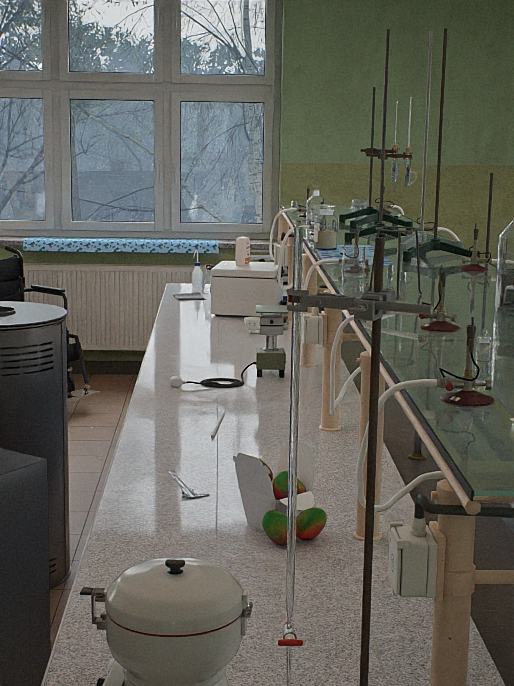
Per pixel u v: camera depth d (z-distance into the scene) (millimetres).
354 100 7949
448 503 1682
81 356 7317
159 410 3827
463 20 7867
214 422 3689
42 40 7998
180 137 8184
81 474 5985
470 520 1691
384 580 2460
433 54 7905
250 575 2474
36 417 4380
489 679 2038
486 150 8045
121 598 1744
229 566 2521
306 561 2556
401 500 2972
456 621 1717
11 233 8274
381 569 2519
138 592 1739
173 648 1706
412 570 1682
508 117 8005
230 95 8110
